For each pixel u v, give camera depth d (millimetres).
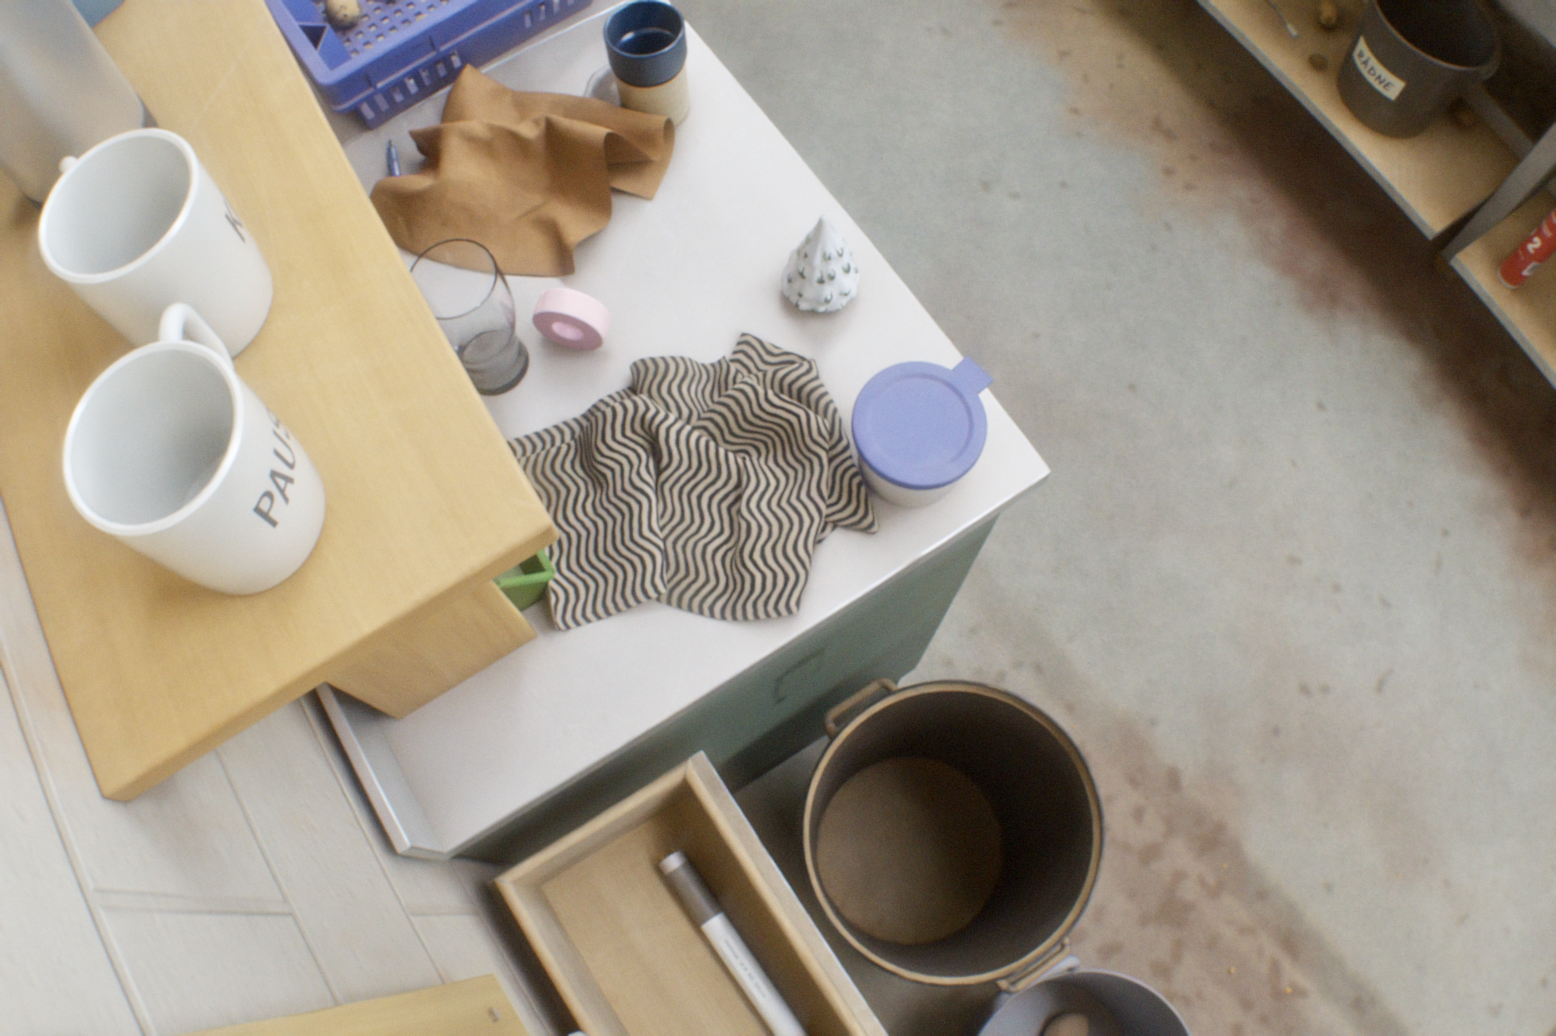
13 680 411
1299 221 2144
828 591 940
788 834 1726
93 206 458
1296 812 1720
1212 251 2114
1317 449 1958
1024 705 1328
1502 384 2008
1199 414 1985
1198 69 2291
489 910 977
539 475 971
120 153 450
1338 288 2086
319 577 468
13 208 547
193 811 517
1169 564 1881
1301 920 1655
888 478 893
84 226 457
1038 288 2082
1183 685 1804
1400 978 1611
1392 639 1824
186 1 601
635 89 1050
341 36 1174
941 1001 1627
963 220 2138
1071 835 1357
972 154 2197
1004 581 1874
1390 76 1777
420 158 1111
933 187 2167
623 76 1034
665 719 904
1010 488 972
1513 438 1965
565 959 915
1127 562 1884
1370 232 2137
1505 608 1840
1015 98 2253
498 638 875
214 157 554
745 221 1075
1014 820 1629
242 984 456
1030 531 1906
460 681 907
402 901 757
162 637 458
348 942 612
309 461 467
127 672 452
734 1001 971
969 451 898
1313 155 2208
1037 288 2082
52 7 443
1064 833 1387
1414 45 1915
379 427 494
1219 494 1927
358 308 517
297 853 621
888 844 1714
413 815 836
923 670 1820
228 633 458
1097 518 1913
